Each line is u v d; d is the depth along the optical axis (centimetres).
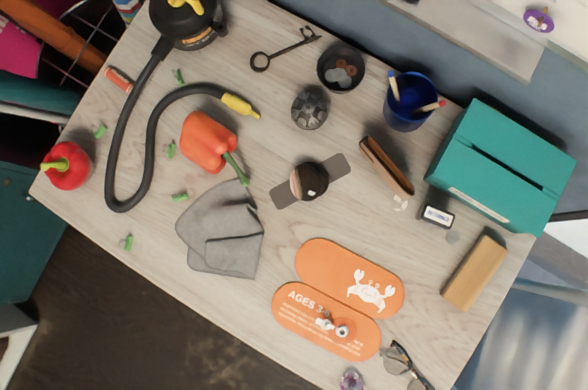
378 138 92.8
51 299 182.6
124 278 182.1
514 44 58.0
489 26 58.4
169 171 94.2
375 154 86.1
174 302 180.0
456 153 78.8
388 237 90.3
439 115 92.7
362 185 91.8
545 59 63.4
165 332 178.7
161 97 96.1
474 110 79.5
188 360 176.9
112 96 96.8
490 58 56.9
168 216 93.1
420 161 91.8
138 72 97.1
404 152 92.2
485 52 58.0
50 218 163.9
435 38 77.0
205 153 85.7
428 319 88.0
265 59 95.9
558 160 77.7
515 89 76.7
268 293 90.2
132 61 97.5
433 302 88.4
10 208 139.0
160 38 91.1
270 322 89.5
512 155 78.2
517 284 107.3
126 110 93.2
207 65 96.4
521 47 57.9
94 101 96.9
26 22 120.8
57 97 123.9
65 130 96.5
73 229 185.7
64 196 94.7
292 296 89.4
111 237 93.1
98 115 96.5
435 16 58.9
